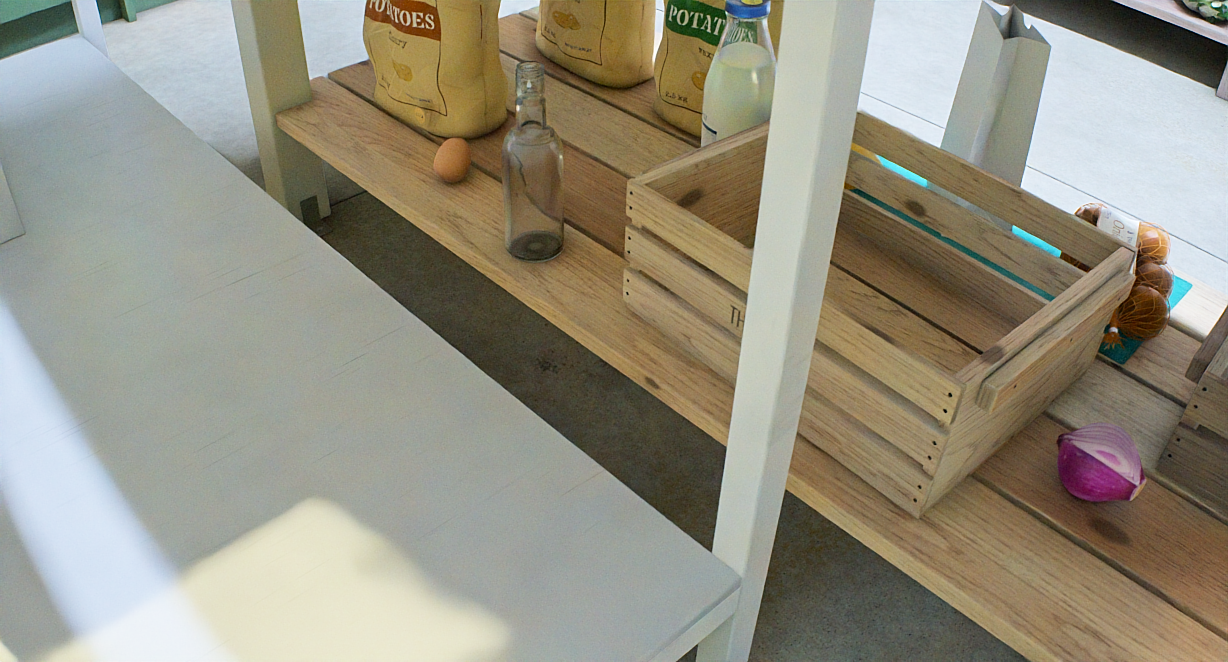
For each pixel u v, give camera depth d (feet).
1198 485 2.652
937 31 7.055
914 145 3.264
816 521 3.425
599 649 2.172
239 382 2.812
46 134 4.002
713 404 2.942
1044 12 7.564
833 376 2.616
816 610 3.132
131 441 2.608
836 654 3.002
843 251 3.543
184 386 2.790
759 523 2.236
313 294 3.148
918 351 3.117
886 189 3.440
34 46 6.603
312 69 6.210
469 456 2.620
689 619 2.243
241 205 3.557
